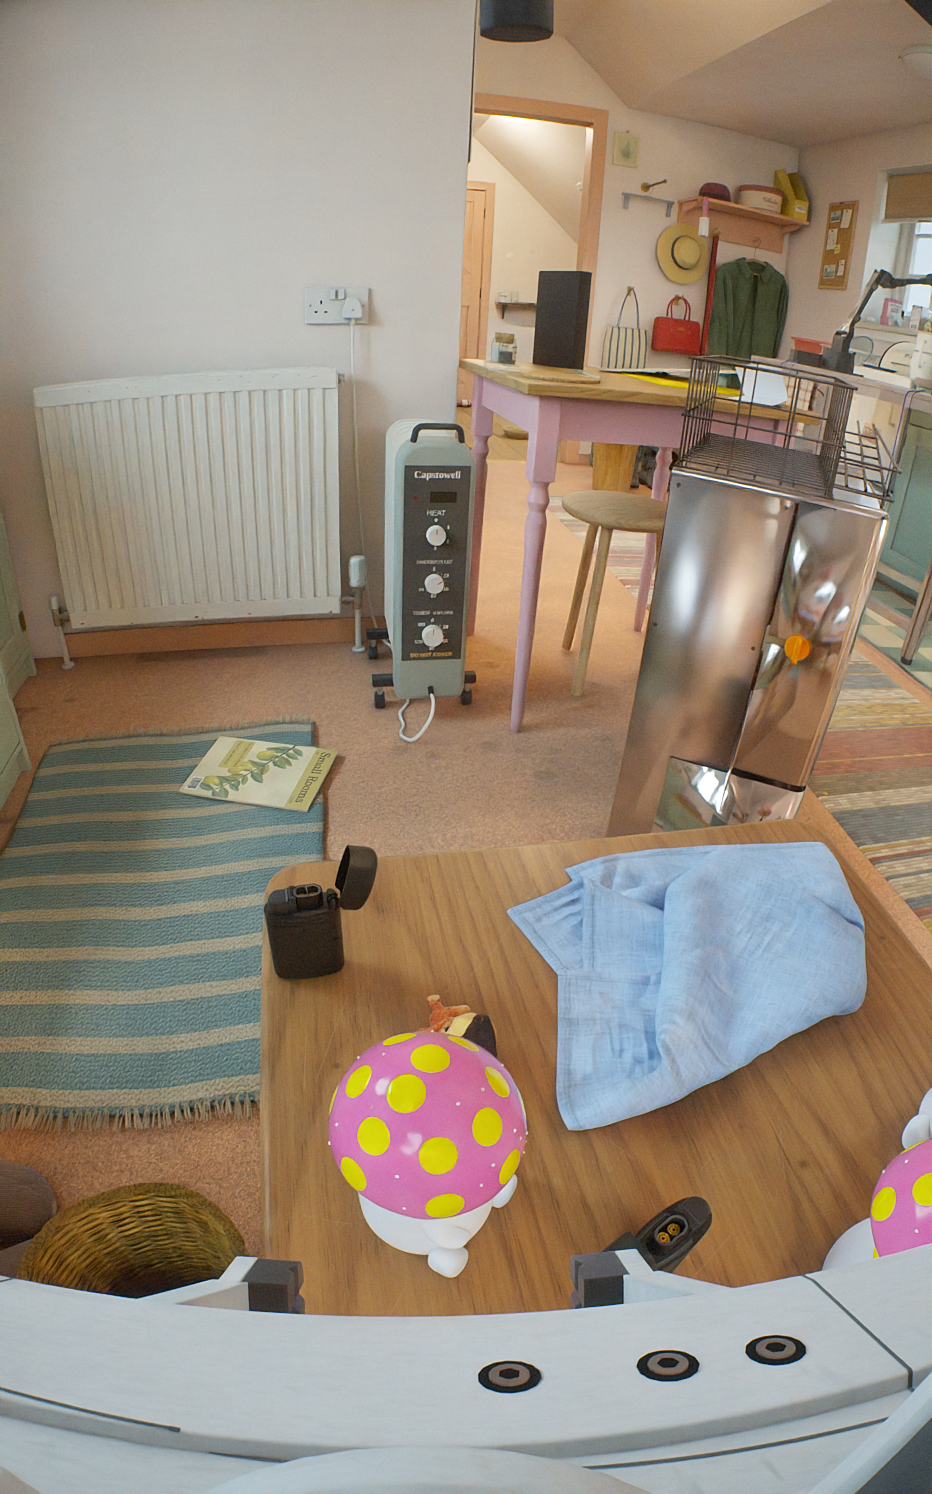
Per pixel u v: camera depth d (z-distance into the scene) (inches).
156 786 56.16
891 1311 3.07
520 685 62.95
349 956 17.69
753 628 38.37
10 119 45.28
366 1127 9.64
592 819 55.78
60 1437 2.28
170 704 67.49
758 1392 2.59
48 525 67.26
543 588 96.78
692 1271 11.32
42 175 48.91
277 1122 13.76
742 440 45.97
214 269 57.09
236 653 76.93
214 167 51.86
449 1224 10.88
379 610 79.02
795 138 125.59
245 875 48.43
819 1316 3.20
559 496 141.58
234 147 51.16
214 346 61.05
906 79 79.58
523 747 63.82
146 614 70.63
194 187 52.54
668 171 135.00
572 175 180.62
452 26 47.46
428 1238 10.95
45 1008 37.76
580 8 100.38
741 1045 15.01
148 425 60.57
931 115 90.81
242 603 71.86
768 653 38.59
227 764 58.52
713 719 42.08
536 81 121.14
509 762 61.78
